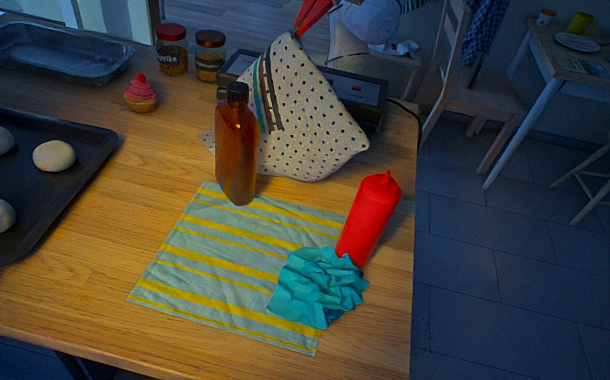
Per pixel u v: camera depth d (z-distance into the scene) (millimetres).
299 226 682
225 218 674
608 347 1624
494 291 1750
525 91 2457
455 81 2139
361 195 538
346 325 565
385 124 937
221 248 630
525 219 2102
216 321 544
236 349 522
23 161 709
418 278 1750
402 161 846
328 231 682
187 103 897
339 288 584
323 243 663
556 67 1719
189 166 754
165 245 621
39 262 574
